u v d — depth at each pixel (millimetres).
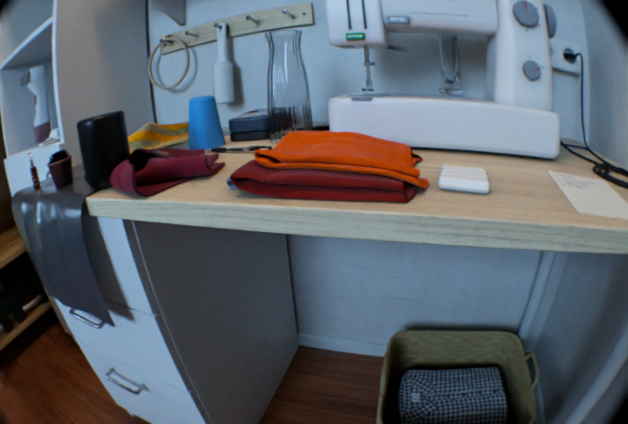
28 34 747
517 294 837
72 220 406
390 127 477
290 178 319
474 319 915
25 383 847
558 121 381
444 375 793
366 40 466
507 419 604
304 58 778
